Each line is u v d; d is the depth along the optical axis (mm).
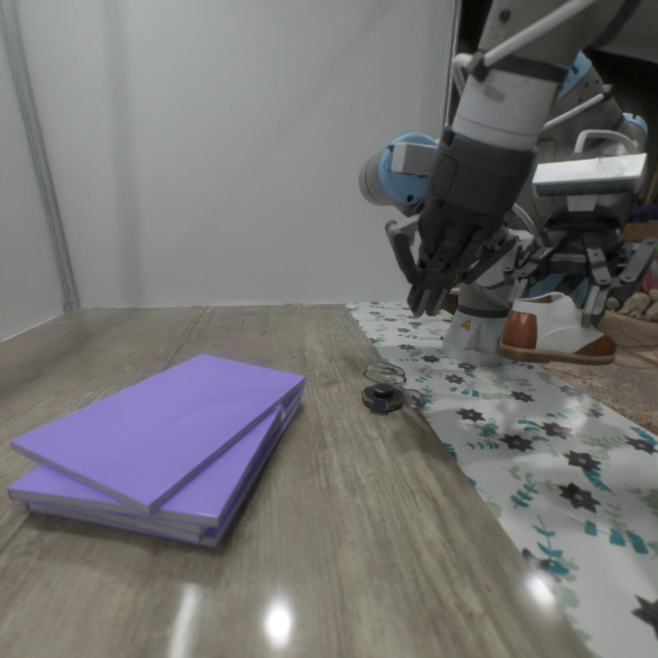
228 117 835
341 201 932
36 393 482
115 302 926
